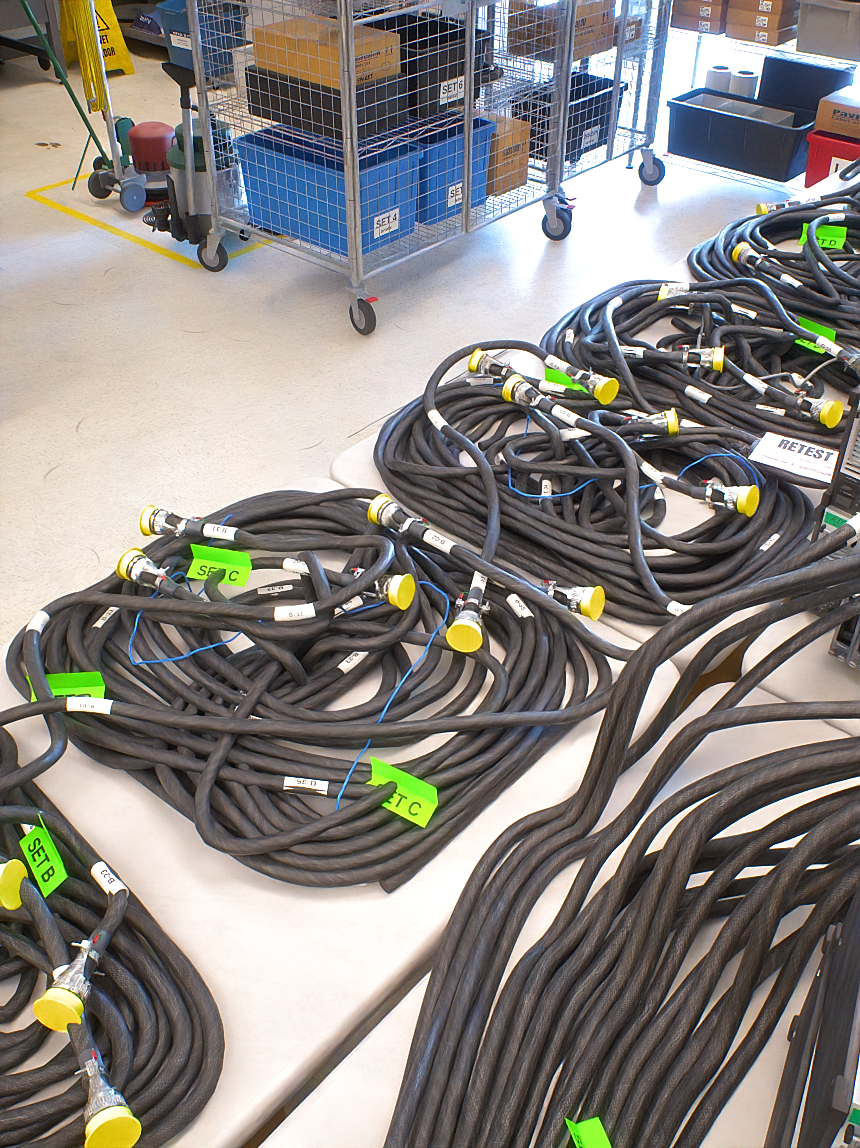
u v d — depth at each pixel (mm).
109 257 4434
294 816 1268
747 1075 1068
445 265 4378
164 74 6530
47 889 1160
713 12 4687
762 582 1197
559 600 1534
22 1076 1036
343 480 1874
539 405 1815
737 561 1639
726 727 1087
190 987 1109
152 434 3385
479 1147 974
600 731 1247
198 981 1114
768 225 2645
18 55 6812
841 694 1473
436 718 1335
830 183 2994
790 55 4925
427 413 1923
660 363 2087
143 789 1344
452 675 1447
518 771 1342
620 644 1549
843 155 4591
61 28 6407
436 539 1576
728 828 1299
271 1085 1060
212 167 4049
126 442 3348
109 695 1408
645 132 4962
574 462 1815
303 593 1603
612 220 4752
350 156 3545
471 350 2057
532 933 1189
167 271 4329
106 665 1488
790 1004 1126
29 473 3216
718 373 2088
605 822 1306
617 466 1868
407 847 1238
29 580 2831
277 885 1237
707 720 1091
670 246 4531
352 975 1150
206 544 1637
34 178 5145
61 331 3924
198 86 3883
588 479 1812
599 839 1176
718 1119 1035
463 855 1269
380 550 1628
